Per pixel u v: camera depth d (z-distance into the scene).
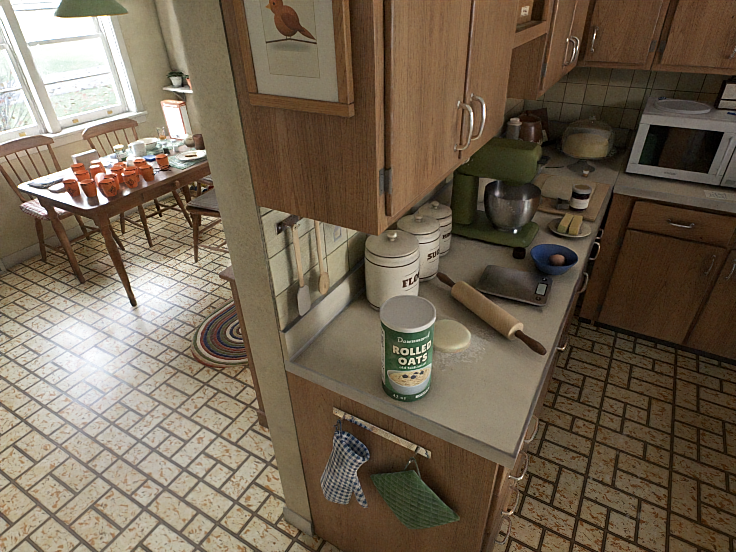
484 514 1.145
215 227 3.957
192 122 4.408
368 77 0.726
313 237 1.215
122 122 3.648
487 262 1.652
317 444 1.403
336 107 0.763
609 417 2.190
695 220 2.127
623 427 2.141
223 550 1.725
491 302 1.357
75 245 3.749
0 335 2.812
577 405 2.255
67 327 2.861
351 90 0.743
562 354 2.555
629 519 1.784
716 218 2.081
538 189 1.730
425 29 0.790
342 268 1.393
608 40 2.200
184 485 1.950
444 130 0.985
